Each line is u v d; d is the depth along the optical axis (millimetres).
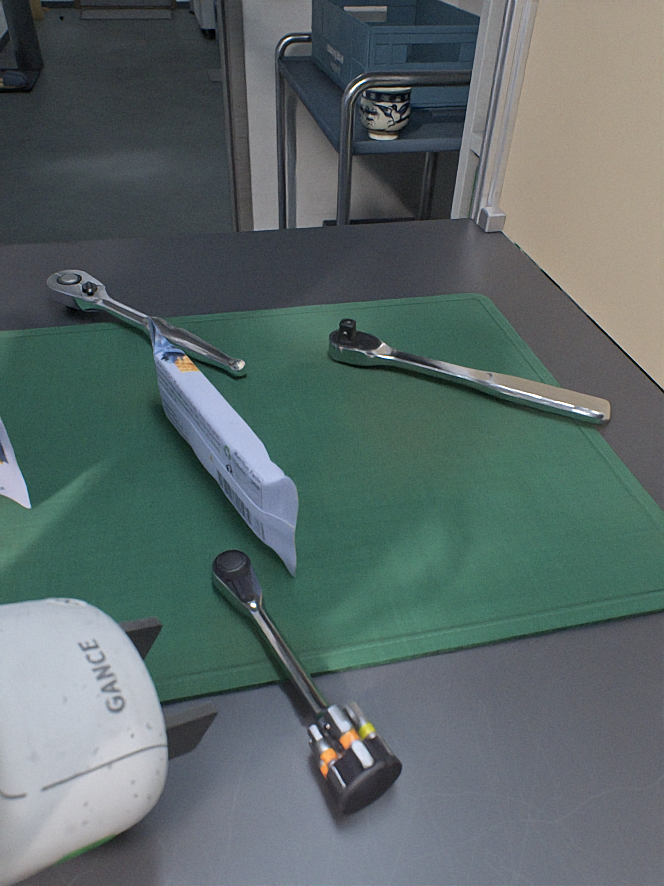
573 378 448
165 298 515
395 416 405
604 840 232
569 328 499
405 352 438
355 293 531
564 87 509
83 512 338
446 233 626
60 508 339
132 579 307
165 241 594
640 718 266
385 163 2003
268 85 1797
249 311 497
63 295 473
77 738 165
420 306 510
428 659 284
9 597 297
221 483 330
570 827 235
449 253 593
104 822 168
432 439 390
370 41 1246
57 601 202
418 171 2041
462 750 254
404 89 1186
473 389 429
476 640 287
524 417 408
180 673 272
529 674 280
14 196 2886
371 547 326
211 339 466
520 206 596
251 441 302
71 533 327
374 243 604
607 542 333
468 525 339
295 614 295
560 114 518
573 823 236
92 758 166
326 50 1519
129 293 520
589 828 235
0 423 301
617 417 417
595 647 291
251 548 323
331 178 1997
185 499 347
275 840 229
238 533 330
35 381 422
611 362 465
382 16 1750
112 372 432
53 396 410
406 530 335
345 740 231
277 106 1743
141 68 4801
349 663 277
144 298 515
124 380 425
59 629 186
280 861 224
